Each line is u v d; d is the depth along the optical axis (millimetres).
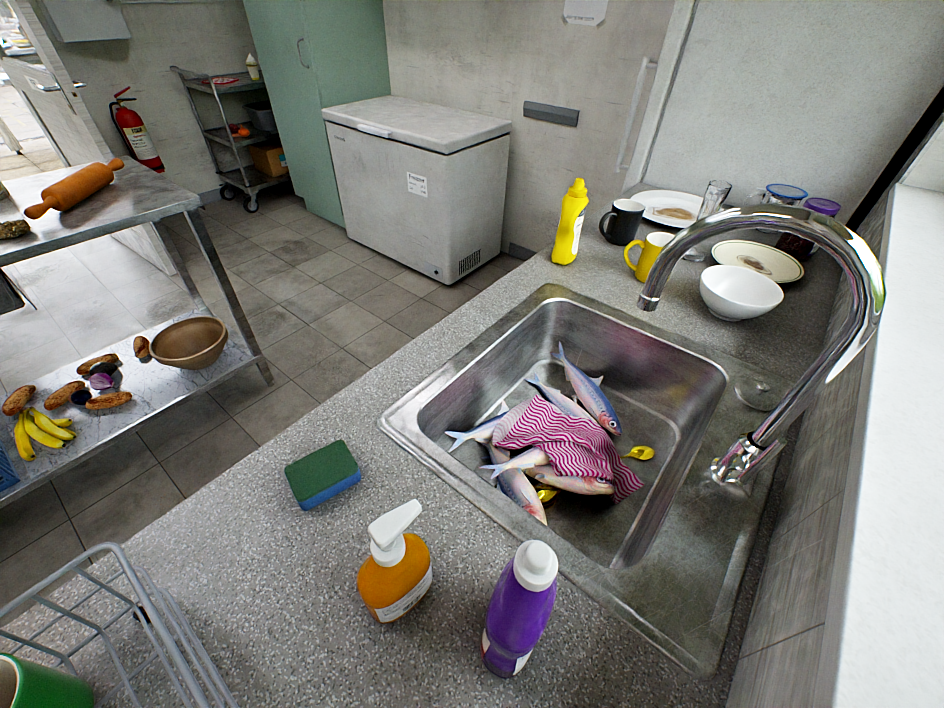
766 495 546
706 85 1153
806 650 320
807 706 285
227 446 1660
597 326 861
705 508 533
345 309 2352
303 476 527
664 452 797
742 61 1079
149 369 1698
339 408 652
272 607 445
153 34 2711
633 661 414
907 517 350
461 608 447
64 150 2499
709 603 451
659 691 397
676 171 1313
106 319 2258
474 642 424
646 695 394
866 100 976
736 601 454
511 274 953
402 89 2702
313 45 2265
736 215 394
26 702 302
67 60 2473
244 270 2649
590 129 2070
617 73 1866
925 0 852
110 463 1596
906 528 343
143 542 495
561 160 2253
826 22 953
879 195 1118
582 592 460
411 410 647
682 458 667
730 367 728
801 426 631
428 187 2143
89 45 2514
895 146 984
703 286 813
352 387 685
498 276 2632
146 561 479
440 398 691
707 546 497
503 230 2776
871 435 413
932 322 553
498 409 872
